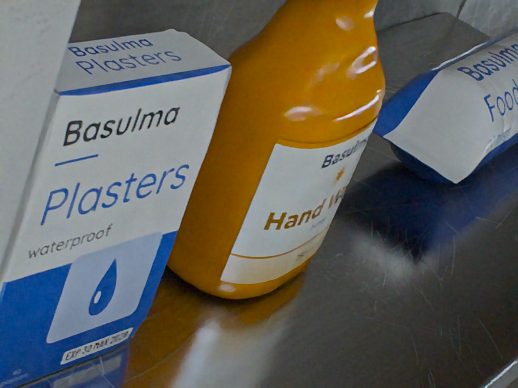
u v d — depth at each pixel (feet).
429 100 1.885
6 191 0.729
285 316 1.526
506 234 1.899
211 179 1.439
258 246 1.463
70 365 1.315
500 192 2.013
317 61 1.396
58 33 0.692
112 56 1.156
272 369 1.430
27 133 0.718
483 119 1.868
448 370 1.545
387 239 1.766
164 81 1.151
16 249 1.131
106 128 1.127
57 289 1.215
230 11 1.966
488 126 1.872
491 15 2.938
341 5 1.401
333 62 1.402
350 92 1.429
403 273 1.703
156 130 1.186
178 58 1.198
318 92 1.394
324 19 1.406
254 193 1.424
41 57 0.682
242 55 1.420
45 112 0.747
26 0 0.635
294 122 1.385
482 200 1.968
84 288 1.249
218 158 1.426
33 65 0.677
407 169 1.972
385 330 1.573
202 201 1.454
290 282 1.593
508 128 1.940
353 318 1.572
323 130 1.408
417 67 2.342
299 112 1.384
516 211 1.975
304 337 1.503
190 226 1.472
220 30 1.974
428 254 1.769
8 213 0.755
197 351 1.412
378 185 1.894
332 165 1.462
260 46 1.412
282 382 1.416
